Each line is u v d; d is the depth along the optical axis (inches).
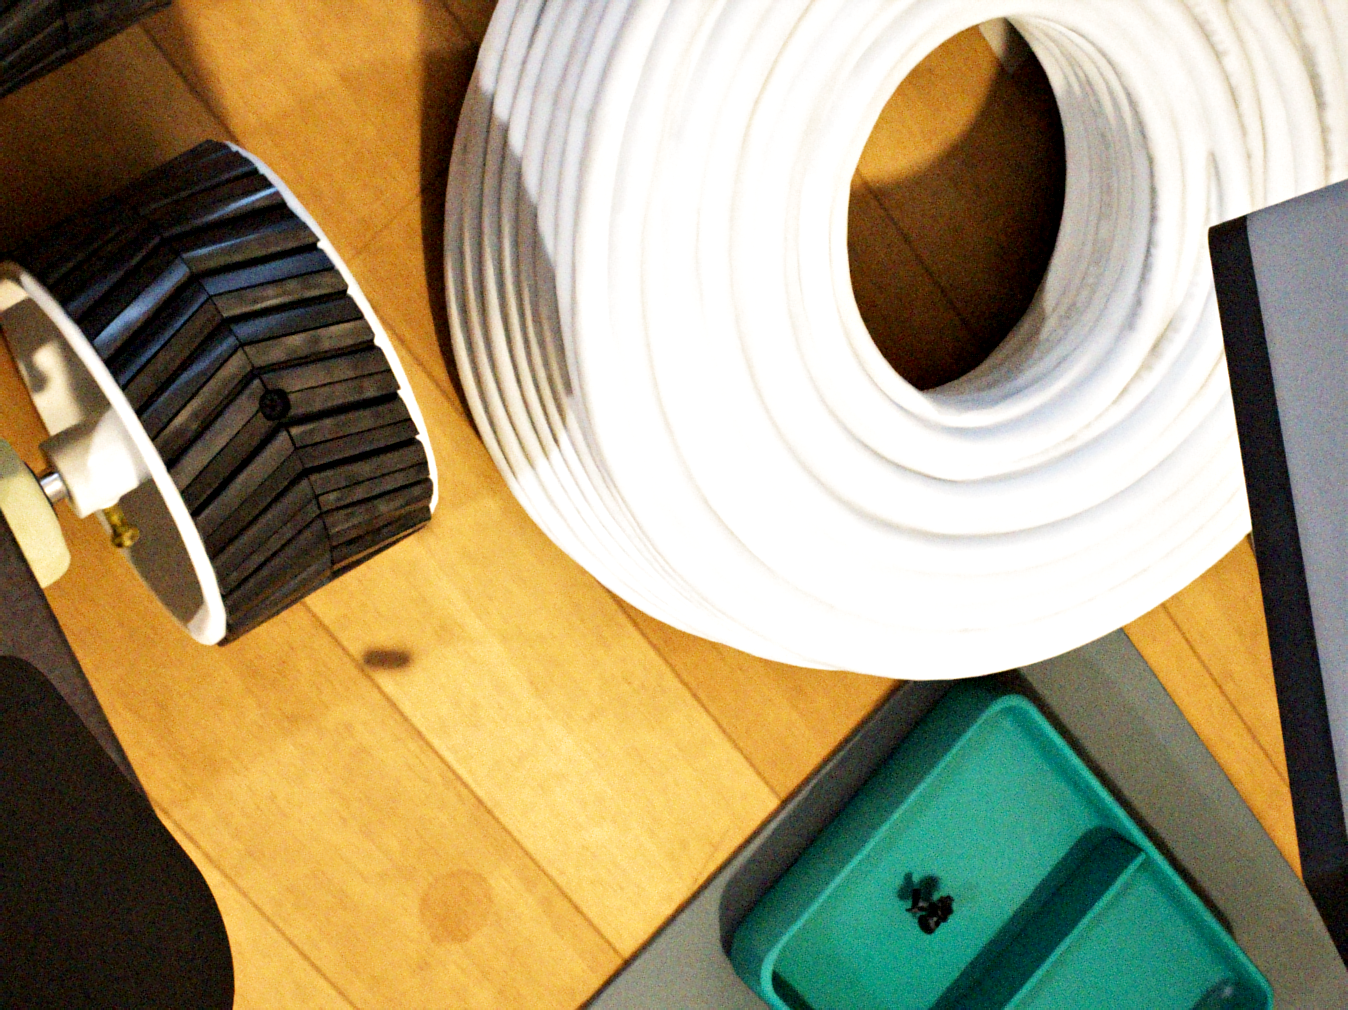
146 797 20.57
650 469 21.68
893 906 26.02
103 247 19.94
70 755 5.96
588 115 21.12
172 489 19.53
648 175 21.03
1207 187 23.34
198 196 20.10
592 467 22.09
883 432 22.45
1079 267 24.24
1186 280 23.54
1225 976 27.80
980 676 25.74
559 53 21.45
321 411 19.88
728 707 25.01
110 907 5.91
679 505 21.80
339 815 23.70
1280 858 27.93
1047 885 26.70
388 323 22.90
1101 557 23.41
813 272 21.76
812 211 21.65
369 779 23.74
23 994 5.54
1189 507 23.67
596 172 21.02
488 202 22.02
